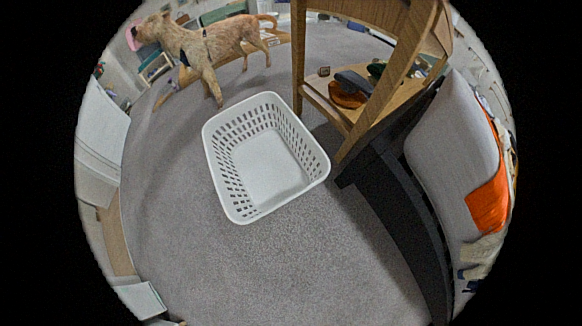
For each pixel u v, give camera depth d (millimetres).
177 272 389
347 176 461
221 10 1013
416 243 235
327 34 1460
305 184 598
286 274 450
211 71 585
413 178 599
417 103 343
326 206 564
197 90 917
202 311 297
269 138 688
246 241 505
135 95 1121
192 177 612
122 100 854
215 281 410
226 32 480
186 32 290
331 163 639
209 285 394
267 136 693
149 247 411
